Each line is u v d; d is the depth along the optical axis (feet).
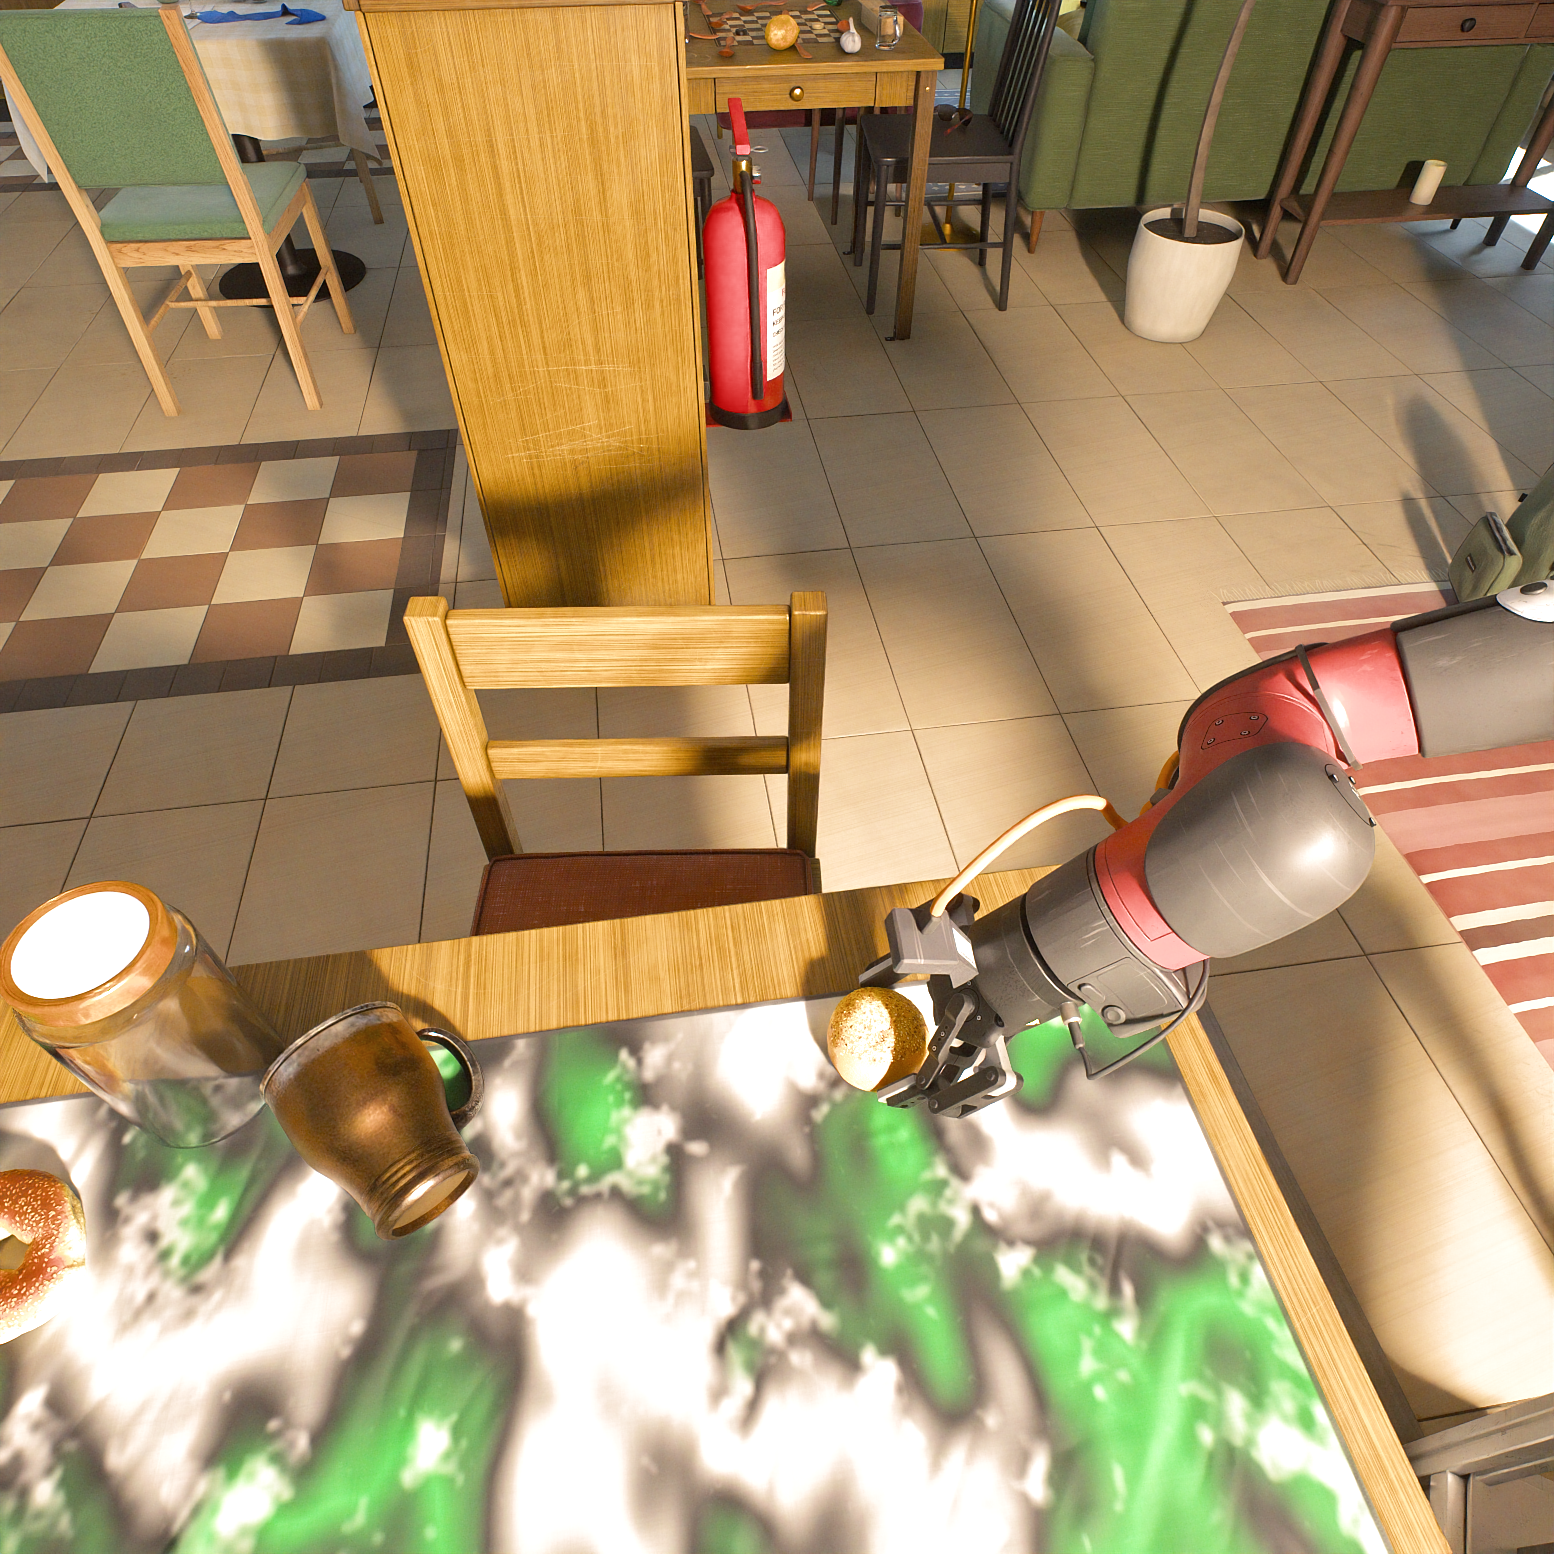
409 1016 2.394
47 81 7.279
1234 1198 2.116
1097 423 9.180
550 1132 2.204
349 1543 1.723
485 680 3.284
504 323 5.214
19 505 8.218
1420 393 9.589
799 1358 1.913
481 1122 2.219
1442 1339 4.173
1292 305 10.886
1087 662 6.989
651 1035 2.361
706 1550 1.718
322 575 7.609
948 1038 2.075
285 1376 1.889
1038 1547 1.723
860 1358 1.914
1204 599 7.464
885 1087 2.193
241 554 7.783
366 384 9.611
